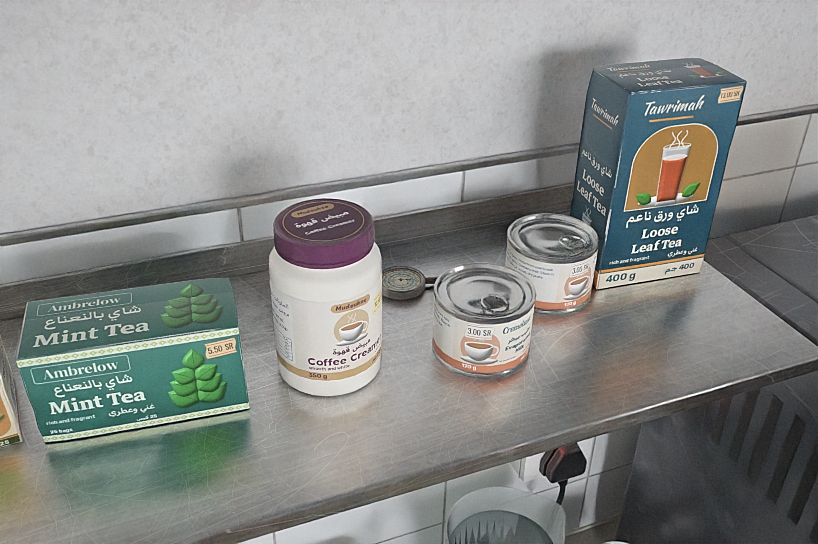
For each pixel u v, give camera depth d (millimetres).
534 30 680
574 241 640
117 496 477
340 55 627
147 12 558
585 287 638
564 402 553
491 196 744
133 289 536
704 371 583
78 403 500
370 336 542
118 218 619
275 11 591
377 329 550
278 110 630
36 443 512
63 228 606
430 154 703
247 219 662
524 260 625
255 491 482
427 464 503
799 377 683
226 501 475
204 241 657
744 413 755
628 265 665
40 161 582
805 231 820
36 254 610
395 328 620
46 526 458
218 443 515
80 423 509
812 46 808
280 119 635
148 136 602
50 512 466
